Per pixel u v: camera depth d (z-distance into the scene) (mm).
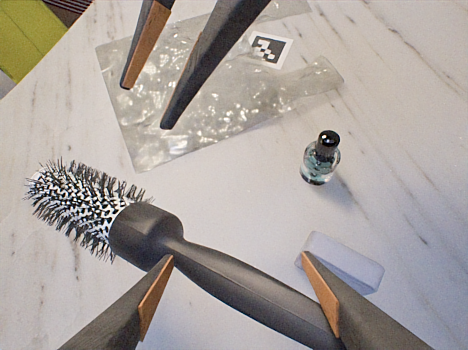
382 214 361
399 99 438
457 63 462
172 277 340
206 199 381
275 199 377
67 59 510
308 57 485
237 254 348
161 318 322
